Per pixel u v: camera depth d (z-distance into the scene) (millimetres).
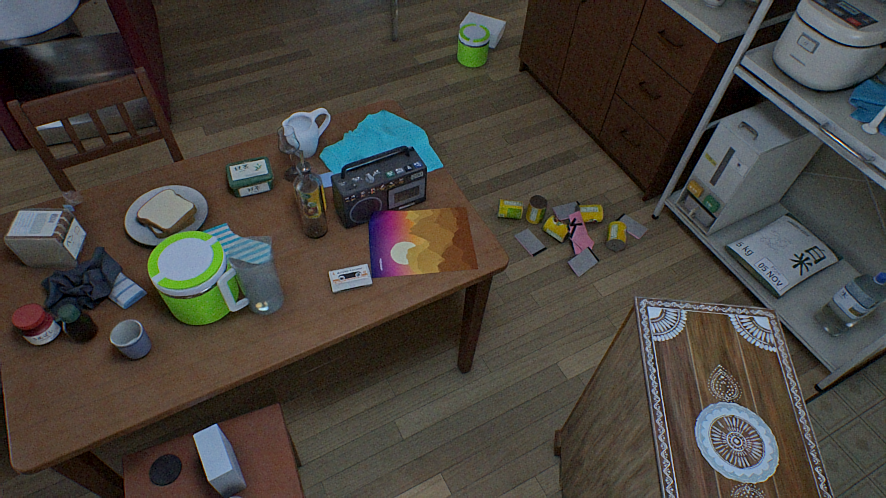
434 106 3006
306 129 1679
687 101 2218
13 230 1413
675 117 2300
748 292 2401
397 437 1984
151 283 1487
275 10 3455
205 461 1349
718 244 2364
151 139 1977
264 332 1418
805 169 2385
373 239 1599
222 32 3303
